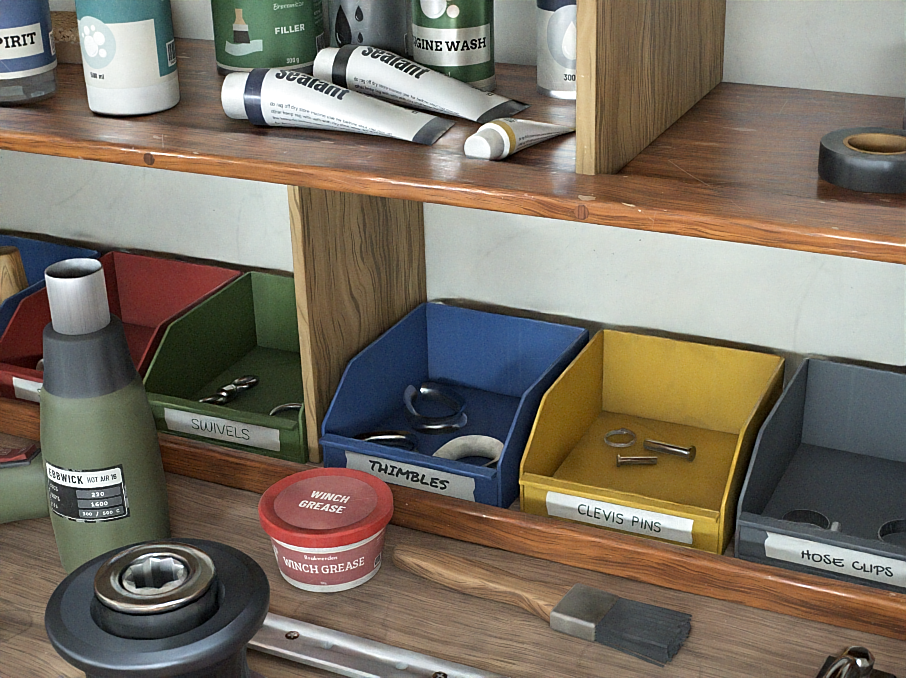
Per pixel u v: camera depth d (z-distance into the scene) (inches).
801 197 29.48
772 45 39.04
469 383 46.17
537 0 38.50
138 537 36.02
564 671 32.98
